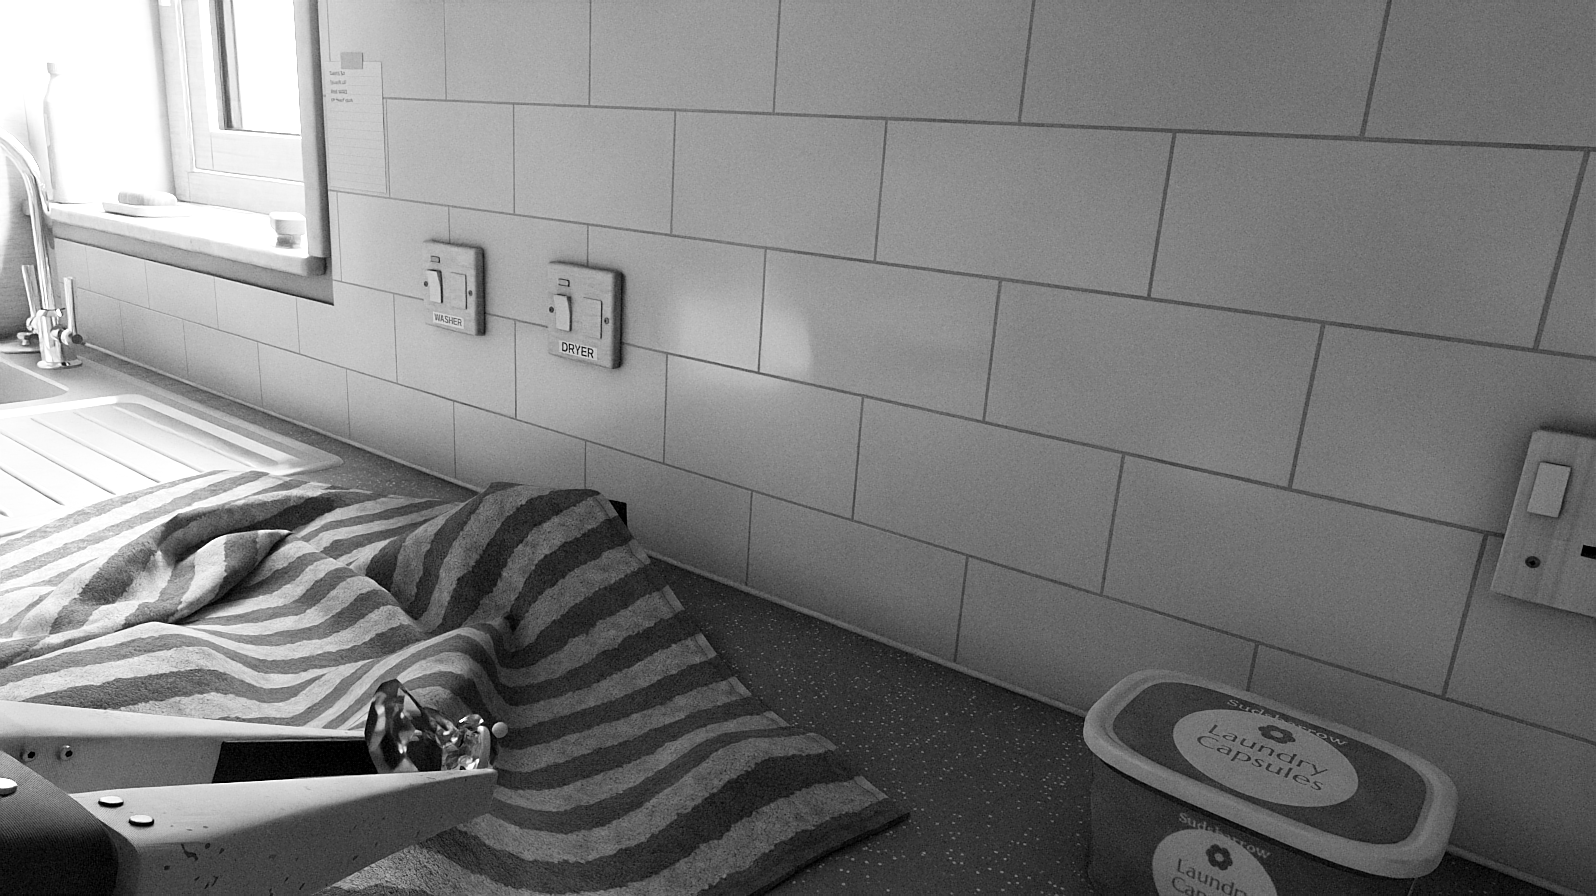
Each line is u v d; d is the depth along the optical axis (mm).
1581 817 549
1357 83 548
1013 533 718
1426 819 466
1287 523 610
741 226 809
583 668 712
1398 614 584
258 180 1617
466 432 1070
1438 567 568
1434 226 540
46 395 1394
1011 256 682
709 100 805
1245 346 606
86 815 184
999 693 733
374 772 317
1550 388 523
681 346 870
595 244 908
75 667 608
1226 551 634
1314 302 580
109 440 1169
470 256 995
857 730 673
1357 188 557
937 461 744
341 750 305
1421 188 540
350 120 1089
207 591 762
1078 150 643
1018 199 671
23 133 1596
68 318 1400
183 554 834
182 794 221
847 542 805
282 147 1565
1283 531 612
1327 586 603
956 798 608
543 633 738
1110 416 662
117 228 1423
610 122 871
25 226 1624
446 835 444
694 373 867
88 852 178
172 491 990
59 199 1581
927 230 714
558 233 934
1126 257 637
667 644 733
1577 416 518
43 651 648
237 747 275
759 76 773
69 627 691
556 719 654
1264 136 579
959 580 751
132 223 1397
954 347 719
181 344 1420
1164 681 578
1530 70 504
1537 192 511
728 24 781
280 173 1582
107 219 1439
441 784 289
